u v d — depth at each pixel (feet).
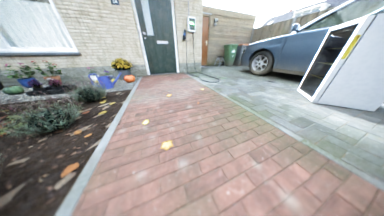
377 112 3.159
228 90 5.189
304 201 1.271
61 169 1.660
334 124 2.644
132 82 6.854
